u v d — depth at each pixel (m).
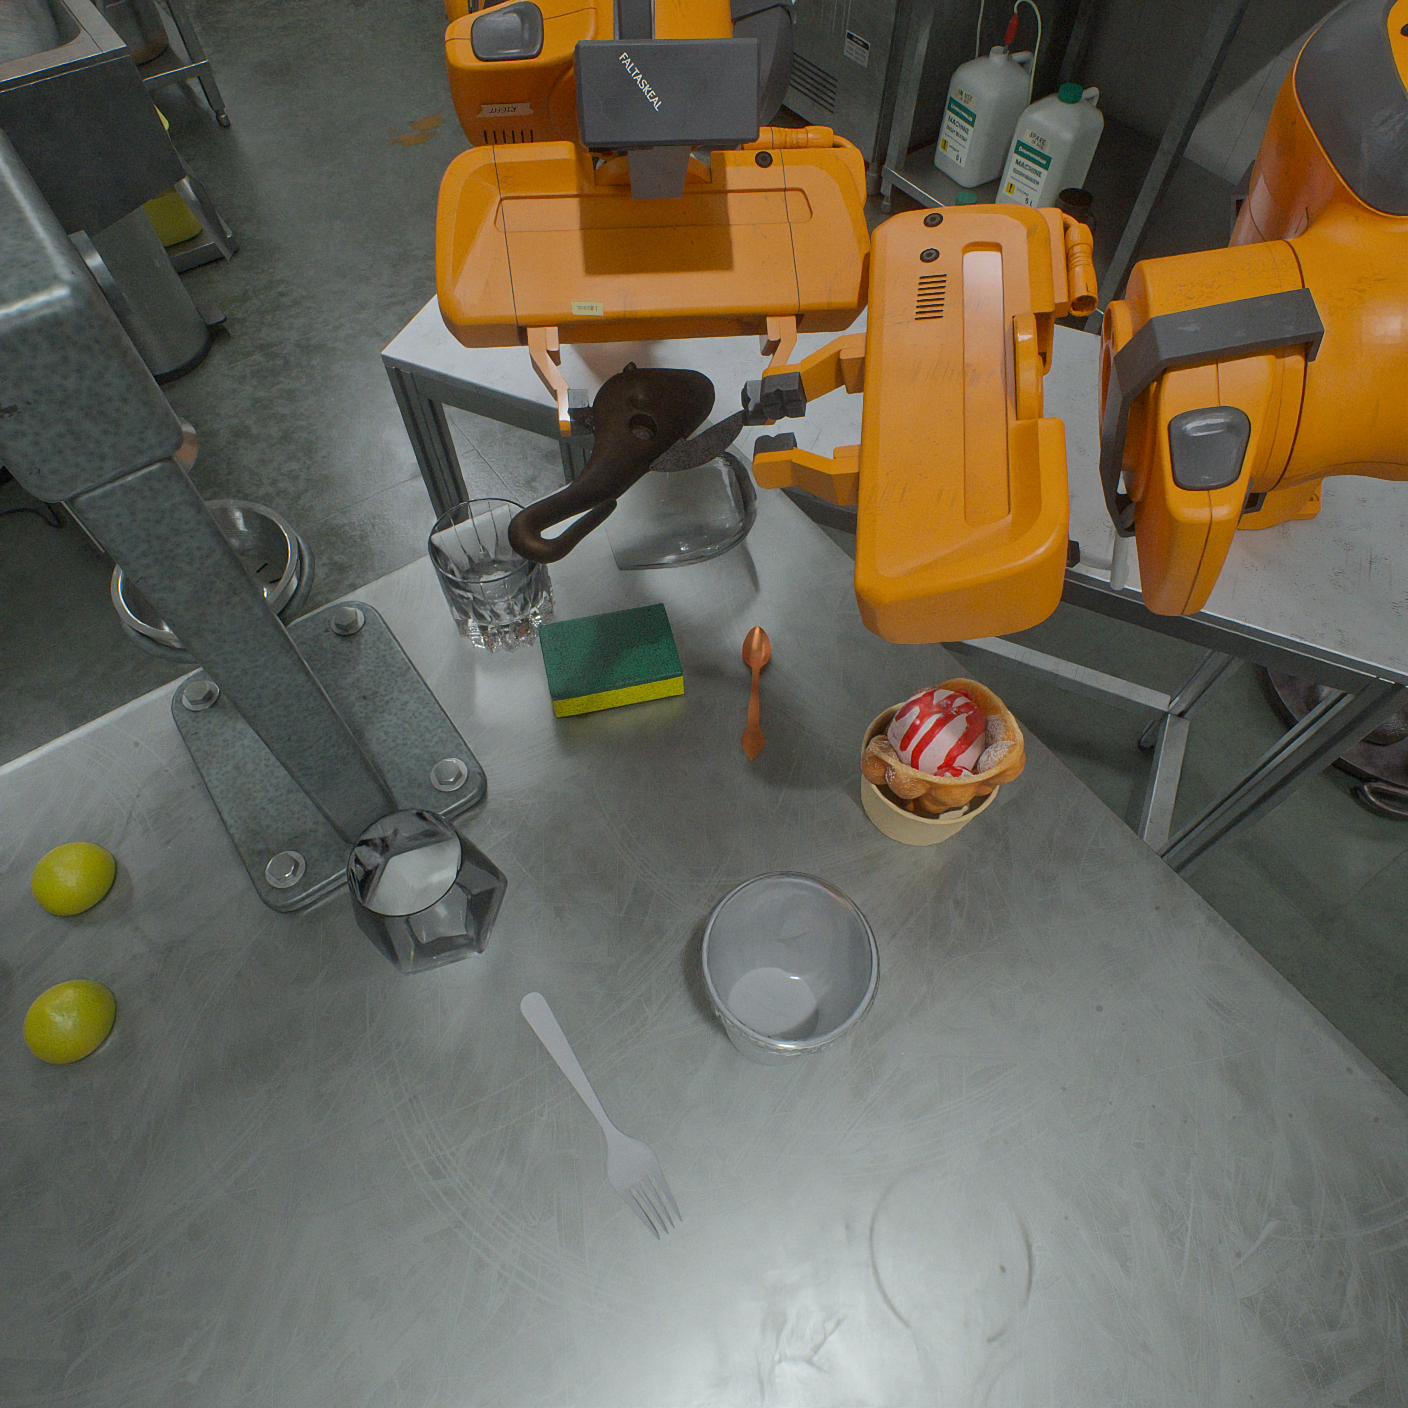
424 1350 0.505
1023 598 0.331
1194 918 0.629
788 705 0.718
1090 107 2.176
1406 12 0.309
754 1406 0.492
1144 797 1.667
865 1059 0.583
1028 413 0.344
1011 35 2.216
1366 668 0.911
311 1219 0.538
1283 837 1.626
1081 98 2.186
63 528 2.005
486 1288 0.520
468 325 0.416
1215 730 1.738
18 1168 0.552
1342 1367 0.500
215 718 0.696
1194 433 0.306
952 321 0.376
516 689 0.726
